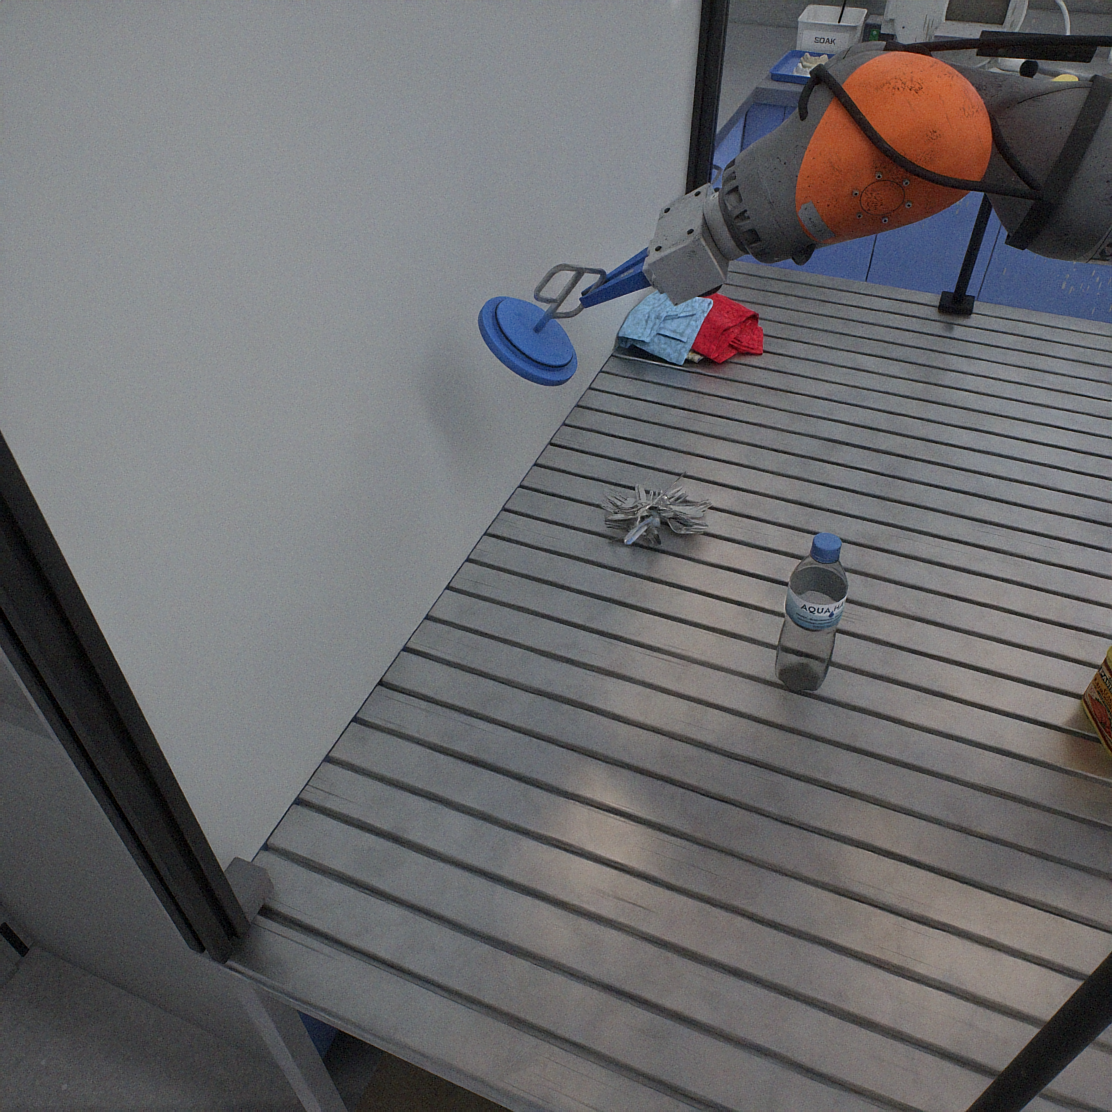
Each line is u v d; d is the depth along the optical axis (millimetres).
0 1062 1490
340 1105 1183
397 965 826
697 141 1720
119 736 631
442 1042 775
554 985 810
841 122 707
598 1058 776
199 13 575
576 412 1471
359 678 1017
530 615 1142
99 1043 1511
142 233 578
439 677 1069
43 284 521
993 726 1012
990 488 1321
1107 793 948
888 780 962
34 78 484
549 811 938
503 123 999
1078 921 861
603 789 957
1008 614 1137
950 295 1732
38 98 489
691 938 840
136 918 1230
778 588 1174
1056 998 798
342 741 1004
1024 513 1280
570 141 1187
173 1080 1469
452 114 894
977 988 805
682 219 829
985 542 1236
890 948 831
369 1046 1506
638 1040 775
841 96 701
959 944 834
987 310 1712
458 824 928
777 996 801
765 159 753
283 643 853
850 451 1389
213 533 718
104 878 1166
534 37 1015
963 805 940
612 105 1296
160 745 724
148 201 575
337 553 903
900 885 876
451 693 1052
